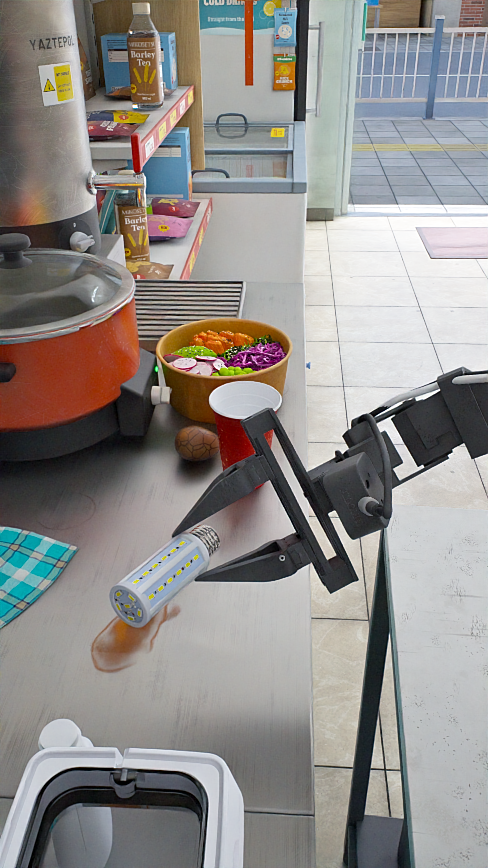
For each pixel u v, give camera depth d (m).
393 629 0.737
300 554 0.562
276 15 2.780
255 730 0.576
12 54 0.960
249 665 0.630
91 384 0.833
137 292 1.304
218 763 0.328
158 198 1.964
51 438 0.851
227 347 1.033
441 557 0.820
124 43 1.809
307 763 0.551
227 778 0.321
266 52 2.863
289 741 0.567
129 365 0.884
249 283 1.392
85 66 1.767
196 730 0.577
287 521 0.793
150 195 2.033
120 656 0.639
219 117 2.924
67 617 0.679
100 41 1.936
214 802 0.314
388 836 1.211
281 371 0.962
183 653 0.642
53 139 1.039
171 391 0.977
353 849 1.211
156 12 1.892
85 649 0.647
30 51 0.970
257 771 0.546
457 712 0.650
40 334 0.768
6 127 1.000
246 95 2.951
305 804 0.524
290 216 2.184
